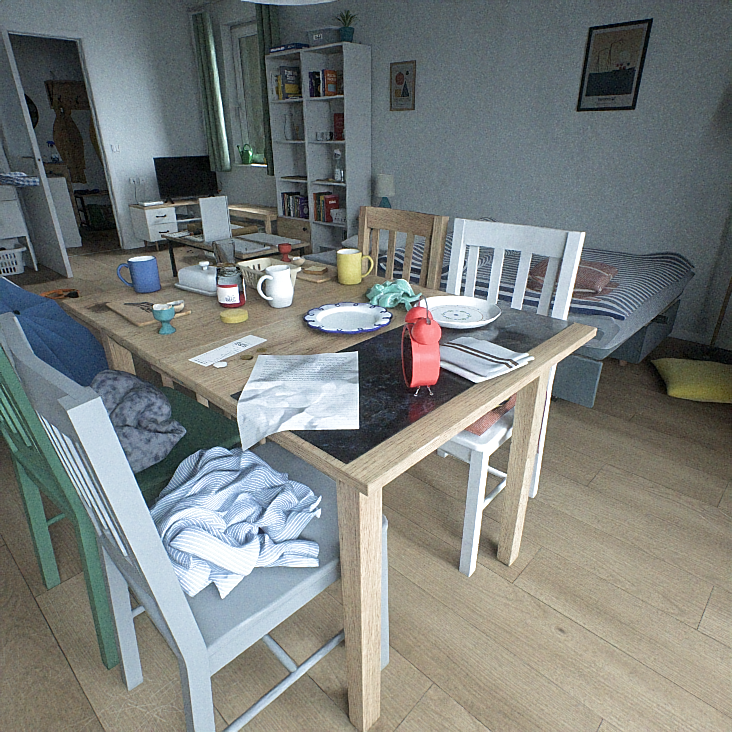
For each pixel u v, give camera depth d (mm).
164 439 1185
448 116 3679
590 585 1412
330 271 1642
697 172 2757
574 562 1488
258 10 4432
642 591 1392
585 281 2162
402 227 1815
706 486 1800
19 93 3876
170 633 726
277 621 878
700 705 1115
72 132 6627
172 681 1175
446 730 1074
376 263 1948
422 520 1656
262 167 5285
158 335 1155
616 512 1682
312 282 1555
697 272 2908
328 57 4224
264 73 4641
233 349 1075
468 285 1655
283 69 4311
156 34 5242
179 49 5448
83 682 1175
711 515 1665
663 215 2934
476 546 1417
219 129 5433
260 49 4563
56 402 579
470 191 3750
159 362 1036
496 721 1089
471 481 1322
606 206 3132
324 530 990
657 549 1531
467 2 3322
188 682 759
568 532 1600
